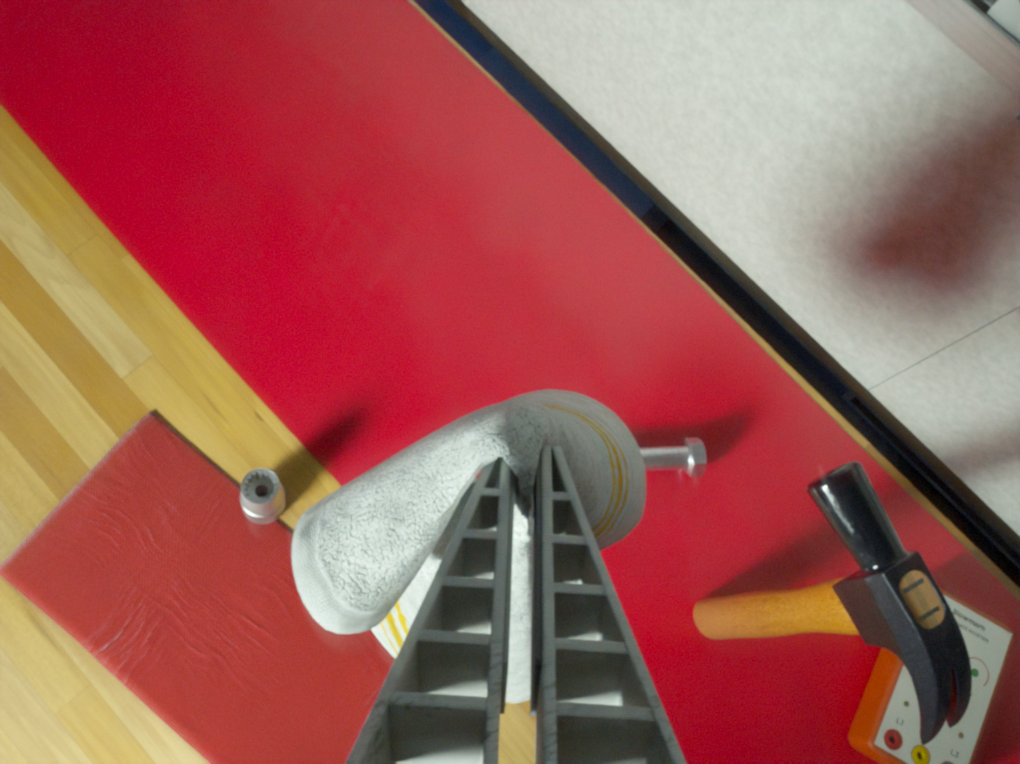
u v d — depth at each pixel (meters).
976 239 0.501
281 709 0.578
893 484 0.676
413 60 0.744
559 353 0.678
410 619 0.275
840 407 1.390
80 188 0.675
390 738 0.131
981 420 0.600
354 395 0.650
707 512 0.653
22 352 0.633
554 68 0.706
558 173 0.726
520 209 0.712
